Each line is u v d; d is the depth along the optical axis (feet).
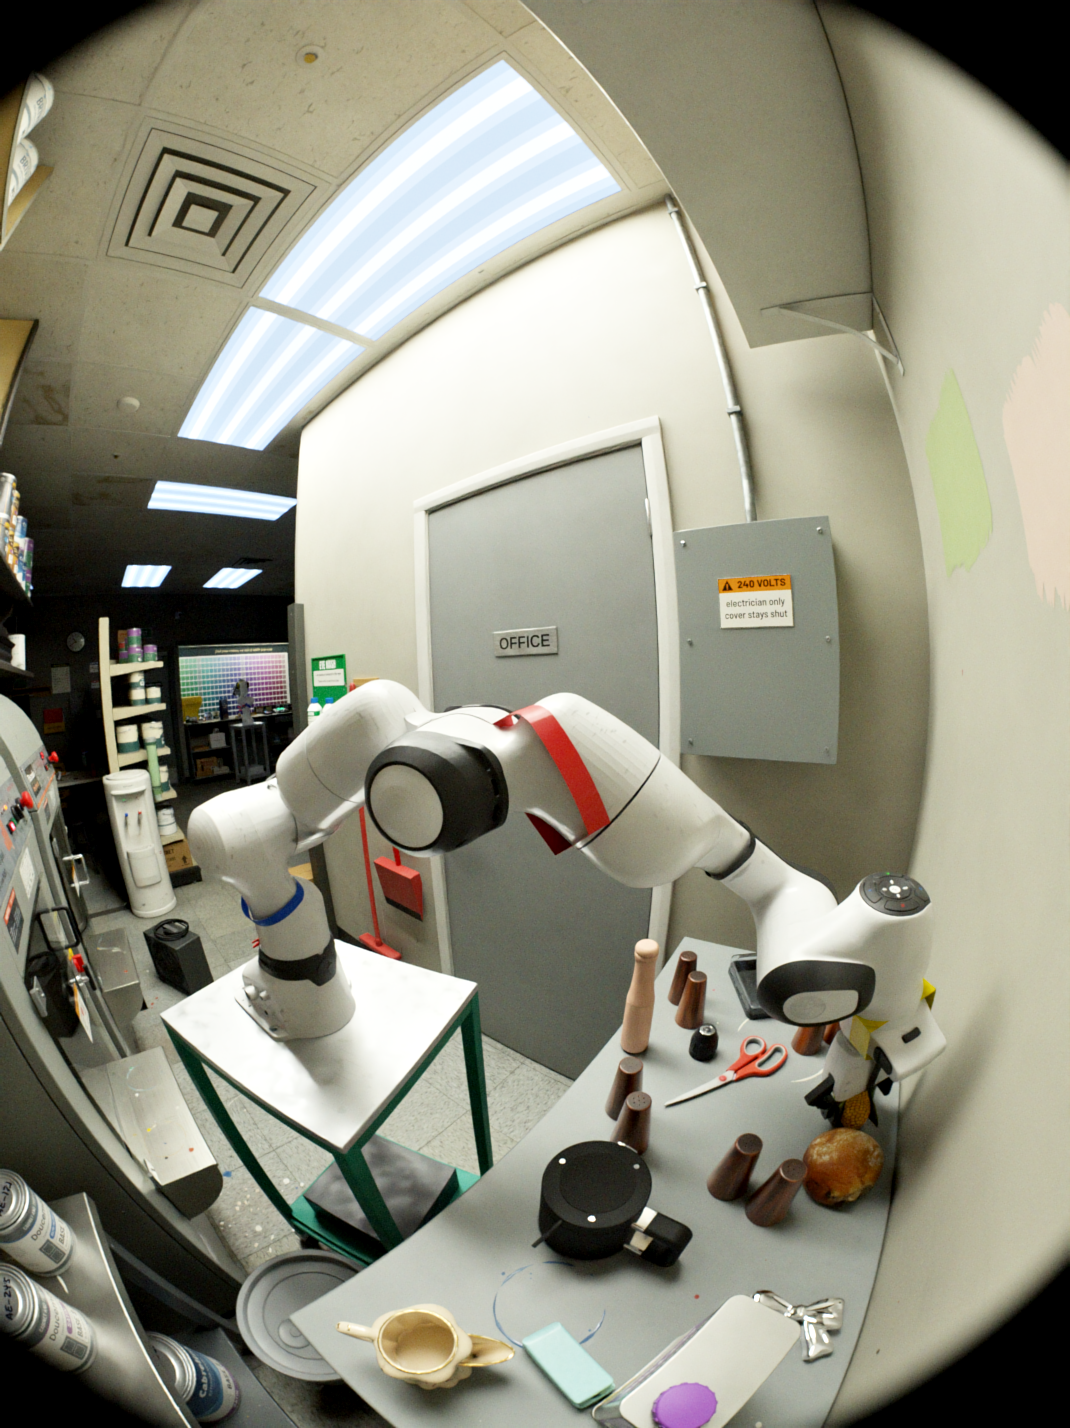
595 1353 0.397
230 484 8.578
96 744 15.659
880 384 1.871
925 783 2.041
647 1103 1.202
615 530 3.427
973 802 1.222
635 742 1.149
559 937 4.206
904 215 0.559
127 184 1.242
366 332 4.566
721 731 2.780
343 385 5.740
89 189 1.061
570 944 4.125
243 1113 3.388
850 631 2.381
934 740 1.912
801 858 2.702
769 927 1.208
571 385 3.455
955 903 1.217
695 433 2.855
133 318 2.988
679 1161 1.110
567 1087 4.157
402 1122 3.649
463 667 4.677
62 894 2.827
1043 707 0.697
